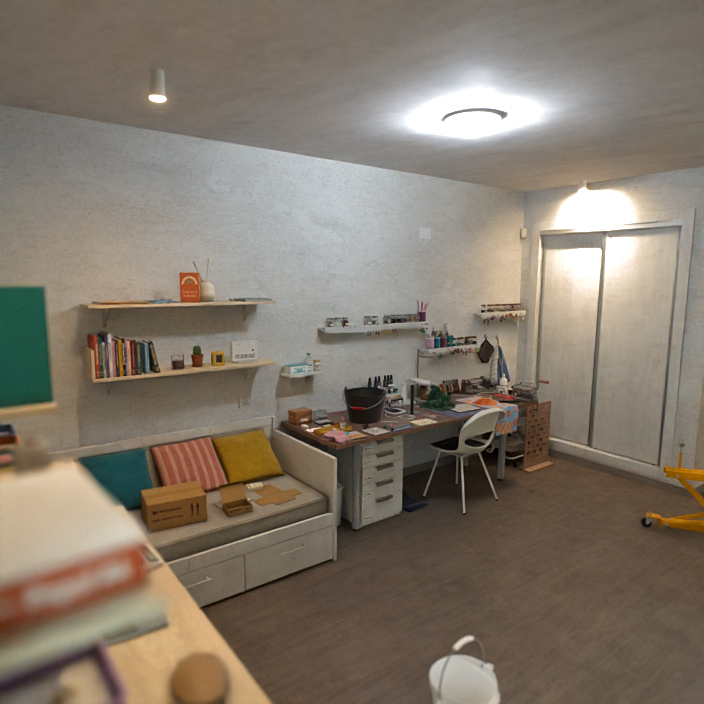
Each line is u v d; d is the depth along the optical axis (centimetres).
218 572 300.7
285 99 274.6
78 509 65.5
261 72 238.7
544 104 279.9
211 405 378.4
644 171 450.6
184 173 348.2
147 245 339.6
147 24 194.0
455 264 510.6
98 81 250.9
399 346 479.7
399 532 390.2
